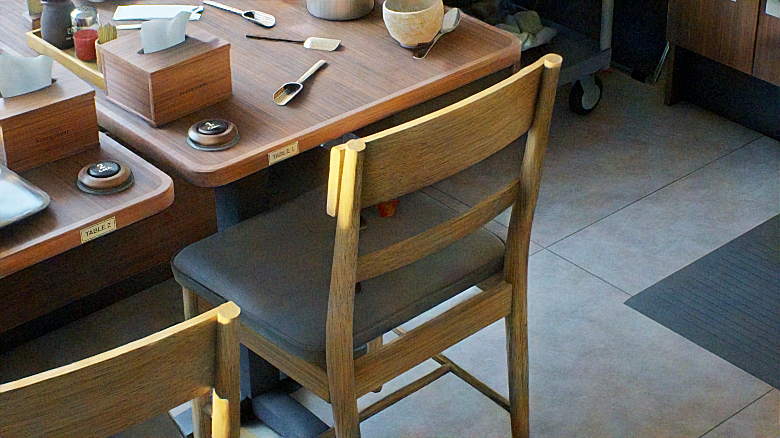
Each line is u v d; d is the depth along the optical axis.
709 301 3.088
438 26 2.365
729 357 2.938
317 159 3.321
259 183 2.586
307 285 2.338
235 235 2.466
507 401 2.551
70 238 1.961
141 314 3.085
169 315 3.081
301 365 2.275
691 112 3.772
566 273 3.189
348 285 2.122
